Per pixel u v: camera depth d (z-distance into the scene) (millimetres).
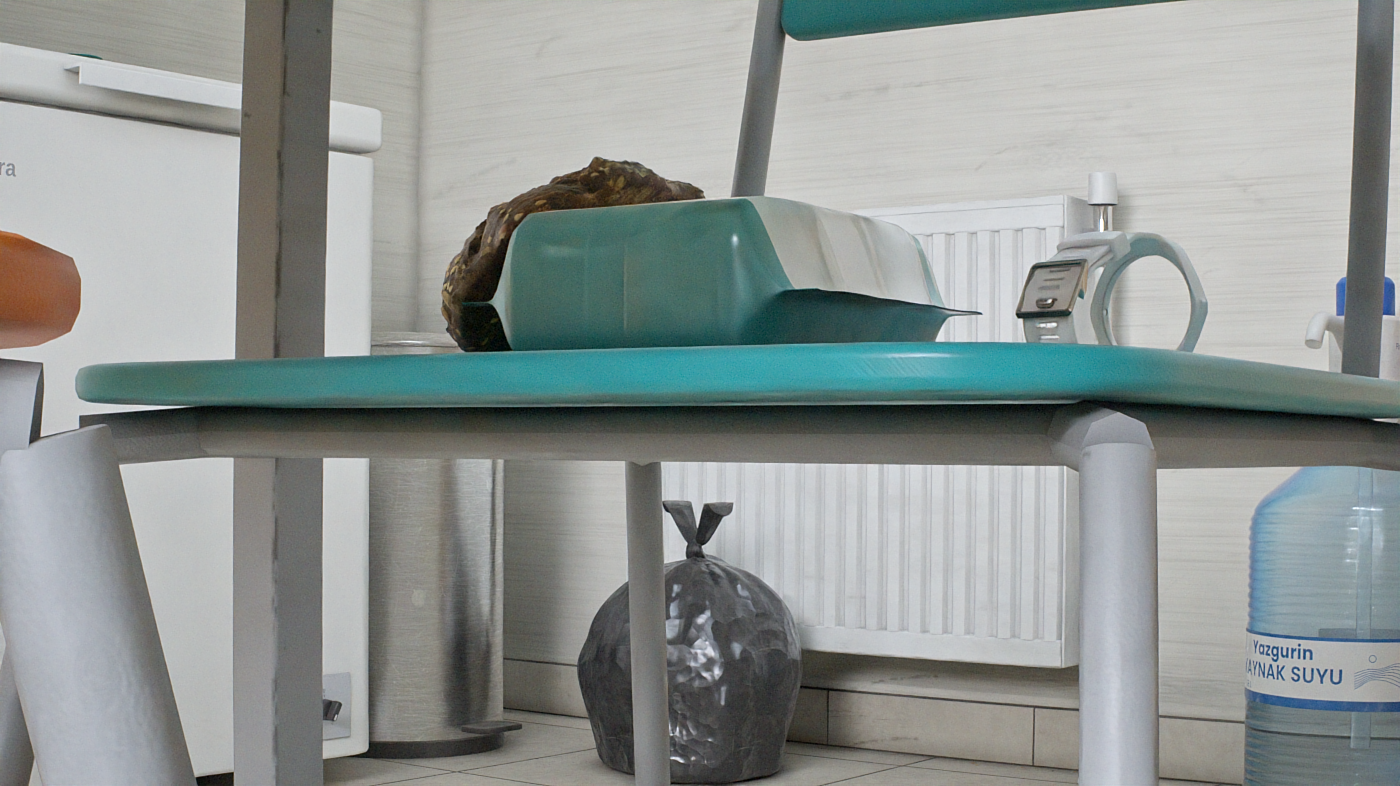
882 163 2819
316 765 929
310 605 928
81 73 2064
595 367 504
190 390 589
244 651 922
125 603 223
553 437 584
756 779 2544
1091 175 2520
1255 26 2489
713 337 670
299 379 562
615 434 571
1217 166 2518
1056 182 2656
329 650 2402
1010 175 2697
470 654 2725
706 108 3007
